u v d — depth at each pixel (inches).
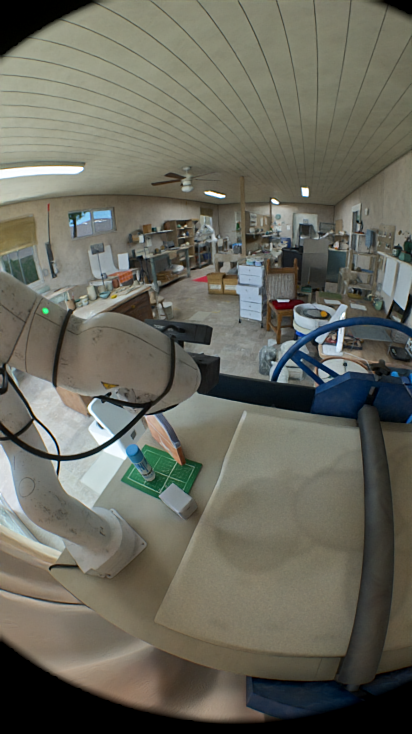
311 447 21.67
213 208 332.90
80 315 65.11
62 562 9.27
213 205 330.56
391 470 17.56
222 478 19.09
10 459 7.99
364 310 99.07
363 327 70.17
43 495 7.00
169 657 6.14
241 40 13.21
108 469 51.62
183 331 13.71
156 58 15.89
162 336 9.81
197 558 12.29
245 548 13.12
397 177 67.81
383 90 20.78
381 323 22.12
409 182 57.91
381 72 14.58
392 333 73.84
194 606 8.63
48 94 13.53
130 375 7.81
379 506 12.59
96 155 59.50
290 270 108.93
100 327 7.09
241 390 29.89
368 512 12.92
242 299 123.53
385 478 14.58
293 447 21.90
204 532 14.34
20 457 8.12
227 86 30.52
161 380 8.93
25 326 5.26
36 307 5.70
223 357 101.22
